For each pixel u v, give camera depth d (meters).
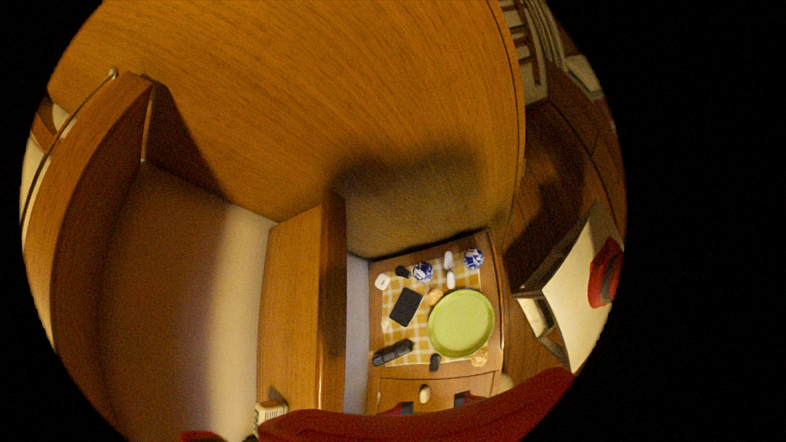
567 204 0.537
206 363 0.249
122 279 0.195
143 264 0.238
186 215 0.334
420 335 0.484
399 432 0.052
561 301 0.188
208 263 0.339
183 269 0.296
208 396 0.210
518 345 0.527
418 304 0.531
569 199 0.526
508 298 0.731
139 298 0.210
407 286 0.591
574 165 0.490
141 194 0.267
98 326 0.117
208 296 0.315
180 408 0.151
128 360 0.134
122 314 0.170
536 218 0.736
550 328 0.321
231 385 0.257
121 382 0.092
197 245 0.334
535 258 0.674
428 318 0.493
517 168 0.263
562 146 0.587
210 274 0.335
